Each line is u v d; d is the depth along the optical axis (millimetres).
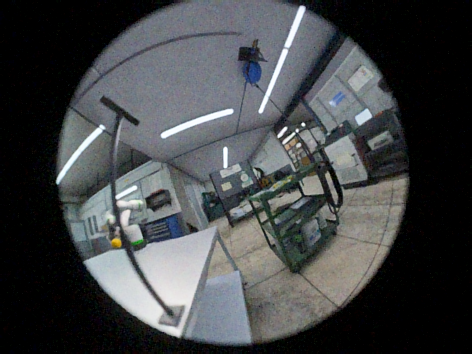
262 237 1453
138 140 1385
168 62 632
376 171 677
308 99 2299
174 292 146
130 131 1122
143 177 2310
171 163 2801
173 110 1298
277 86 1587
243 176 2947
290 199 2594
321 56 808
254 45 692
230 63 939
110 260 314
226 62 910
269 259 878
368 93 528
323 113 1552
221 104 1643
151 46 383
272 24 451
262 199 646
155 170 2368
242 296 375
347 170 1085
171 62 649
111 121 758
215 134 2507
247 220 2652
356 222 542
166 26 277
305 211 783
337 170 1260
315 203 798
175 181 3341
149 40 320
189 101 1295
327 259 463
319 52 780
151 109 1059
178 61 677
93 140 1471
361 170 837
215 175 2891
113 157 149
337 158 1224
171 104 1181
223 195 2763
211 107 1617
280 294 394
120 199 2035
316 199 857
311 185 2641
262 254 1025
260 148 4806
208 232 699
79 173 1390
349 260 305
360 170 854
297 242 643
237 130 2609
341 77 800
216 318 224
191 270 259
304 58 952
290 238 789
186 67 789
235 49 756
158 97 966
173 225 1831
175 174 3406
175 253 439
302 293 317
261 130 3360
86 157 1475
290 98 2078
